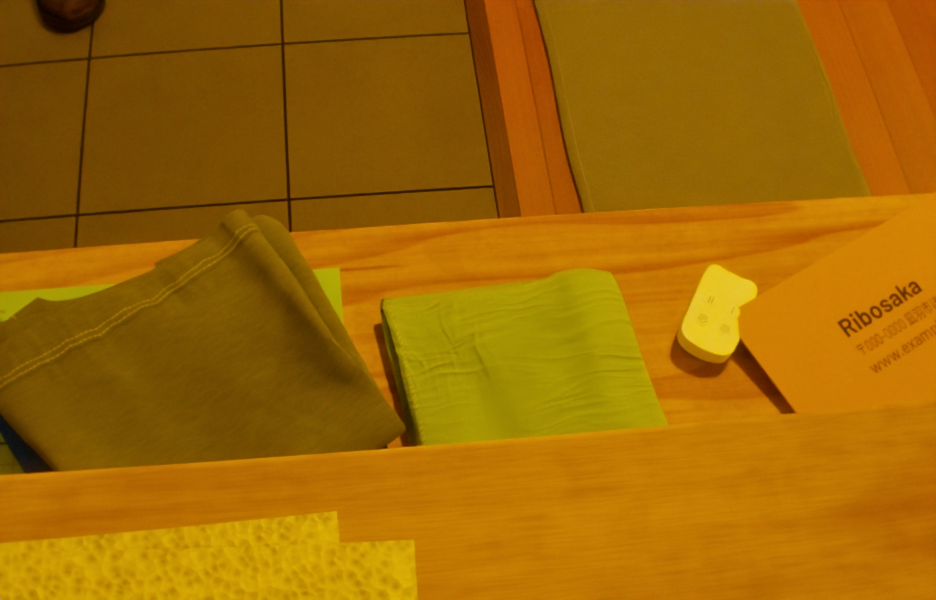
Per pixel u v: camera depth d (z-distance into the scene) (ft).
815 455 0.502
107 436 2.179
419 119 6.274
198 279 2.361
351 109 6.290
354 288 2.439
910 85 6.563
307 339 2.272
